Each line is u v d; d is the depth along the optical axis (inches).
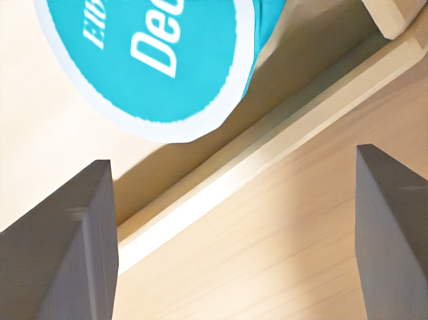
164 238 8.10
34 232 4.09
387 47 6.68
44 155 9.34
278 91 7.99
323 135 8.20
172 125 7.14
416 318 3.82
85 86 7.36
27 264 3.88
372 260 4.46
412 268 3.82
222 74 6.80
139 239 8.21
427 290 3.65
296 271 8.80
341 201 8.35
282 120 7.31
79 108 8.95
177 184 8.59
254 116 8.17
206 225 9.06
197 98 6.96
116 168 9.01
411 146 7.89
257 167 7.45
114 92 7.26
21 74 9.11
